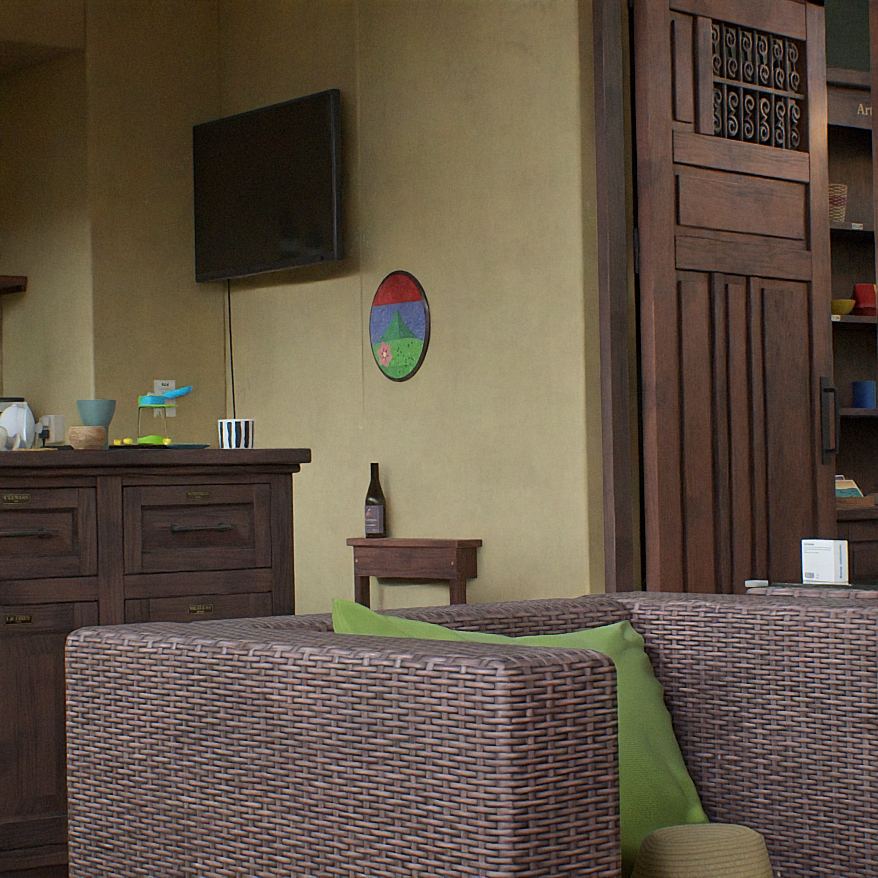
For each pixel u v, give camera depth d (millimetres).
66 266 7229
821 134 6695
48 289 7328
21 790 5006
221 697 2350
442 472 6472
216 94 7406
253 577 5387
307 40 7016
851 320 7502
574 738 2054
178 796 2415
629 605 3011
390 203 6679
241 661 2321
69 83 7207
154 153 7257
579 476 5994
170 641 2437
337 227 6666
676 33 6164
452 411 6435
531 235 6149
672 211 6120
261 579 5401
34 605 5036
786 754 2791
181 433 7289
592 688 2070
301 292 7048
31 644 5037
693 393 6175
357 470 6810
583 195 6001
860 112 7552
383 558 6563
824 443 6653
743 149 6385
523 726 2015
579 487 5994
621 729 2736
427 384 6530
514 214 6207
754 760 2833
